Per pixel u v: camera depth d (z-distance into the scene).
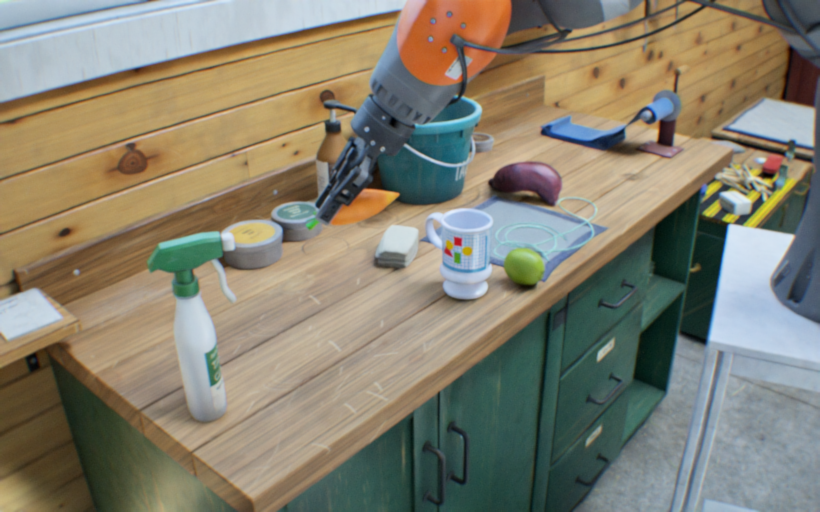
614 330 1.722
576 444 1.748
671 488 2.074
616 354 1.778
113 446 1.197
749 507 1.987
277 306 1.247
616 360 1.791
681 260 2.114
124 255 1.319
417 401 1.067
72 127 1.199
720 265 2.557
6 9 1.121
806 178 2.958
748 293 1.243
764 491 2.038
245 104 1.471
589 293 1.544
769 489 2.043
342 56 1.626
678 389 2.485
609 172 1.773
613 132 1.882
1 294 1.178
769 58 4.205
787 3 0.861
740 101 3.948
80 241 1.269
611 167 1.803
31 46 1.088
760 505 1.990
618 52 2.636
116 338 1.162
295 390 1.044
